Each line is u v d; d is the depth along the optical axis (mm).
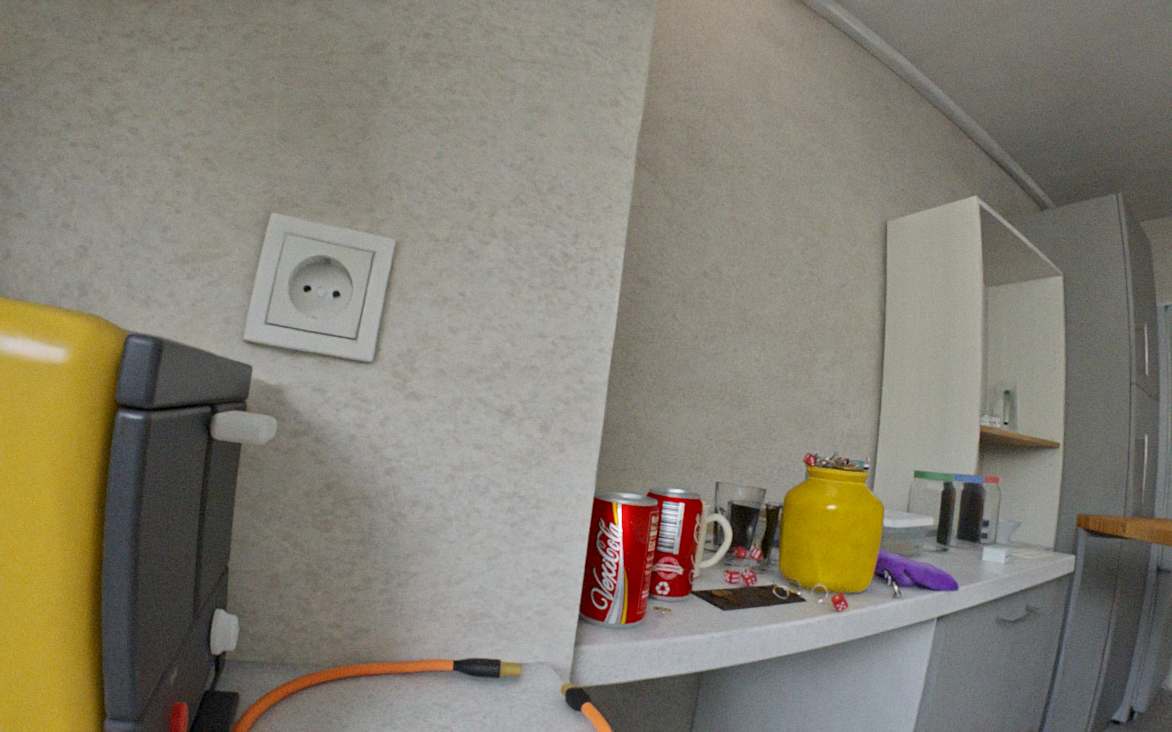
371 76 324
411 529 327
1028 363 1747
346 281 322
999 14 1379
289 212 300
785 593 585
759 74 1400
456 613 336
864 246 1569
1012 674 851
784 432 1362
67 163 234
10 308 106
